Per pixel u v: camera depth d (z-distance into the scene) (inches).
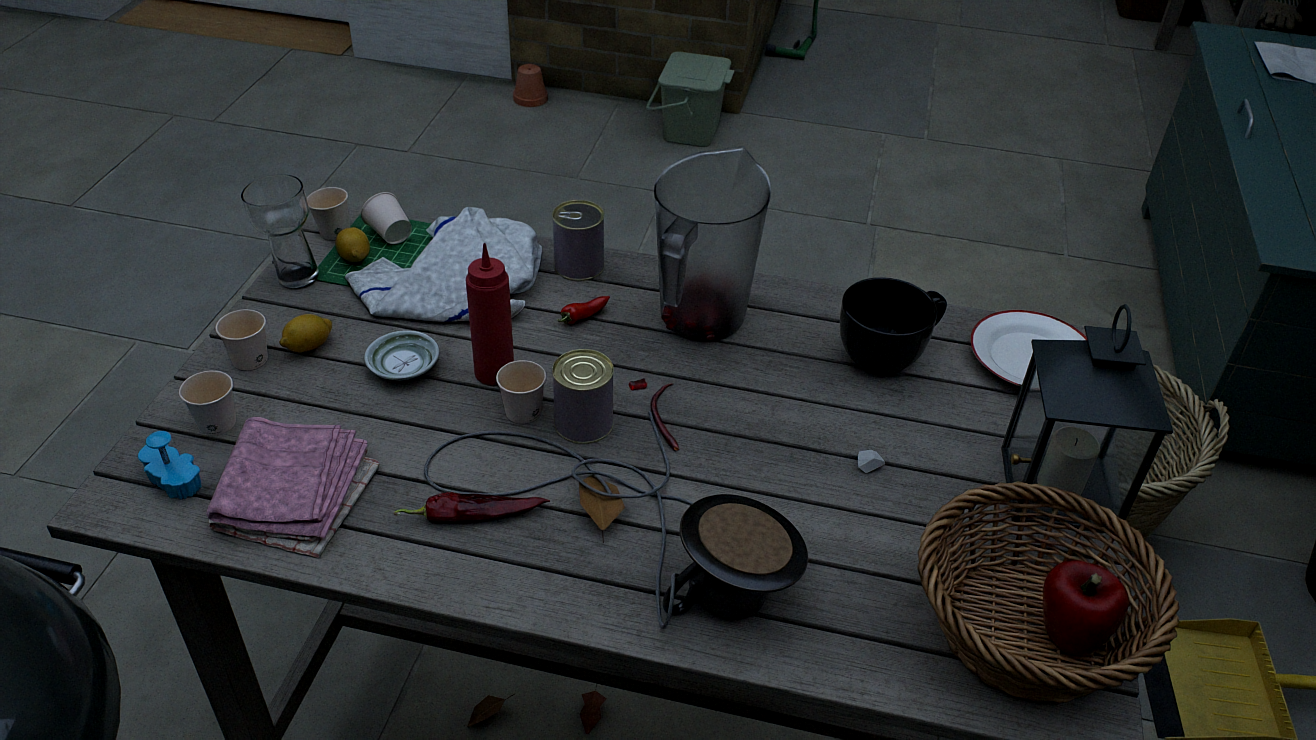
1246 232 90.63
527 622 47.09
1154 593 45.50
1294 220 87.20
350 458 52.51
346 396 57.00
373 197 66.32
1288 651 82.35
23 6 155.08
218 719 62.87
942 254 118.64
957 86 147.22
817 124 138.75
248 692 61.99
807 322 62.70
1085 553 48.45
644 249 117.50
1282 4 135.83
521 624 47.00
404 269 64.48
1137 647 44.70
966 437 56.25
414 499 51.98
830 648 46.61
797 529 51.38
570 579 48.84
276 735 66.51
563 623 47.11
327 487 50.89
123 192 122.30
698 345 60.90
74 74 141.83
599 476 52.95
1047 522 48.92
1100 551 47.91
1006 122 140.43
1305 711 78.62
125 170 125.60
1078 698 45.22
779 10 163.12
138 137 130.94
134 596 82.69
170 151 128.89
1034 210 125.55
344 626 81.33
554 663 71.45
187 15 155.11
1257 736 75.08
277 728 67.59
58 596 43.85
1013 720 44.37
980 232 121.93
